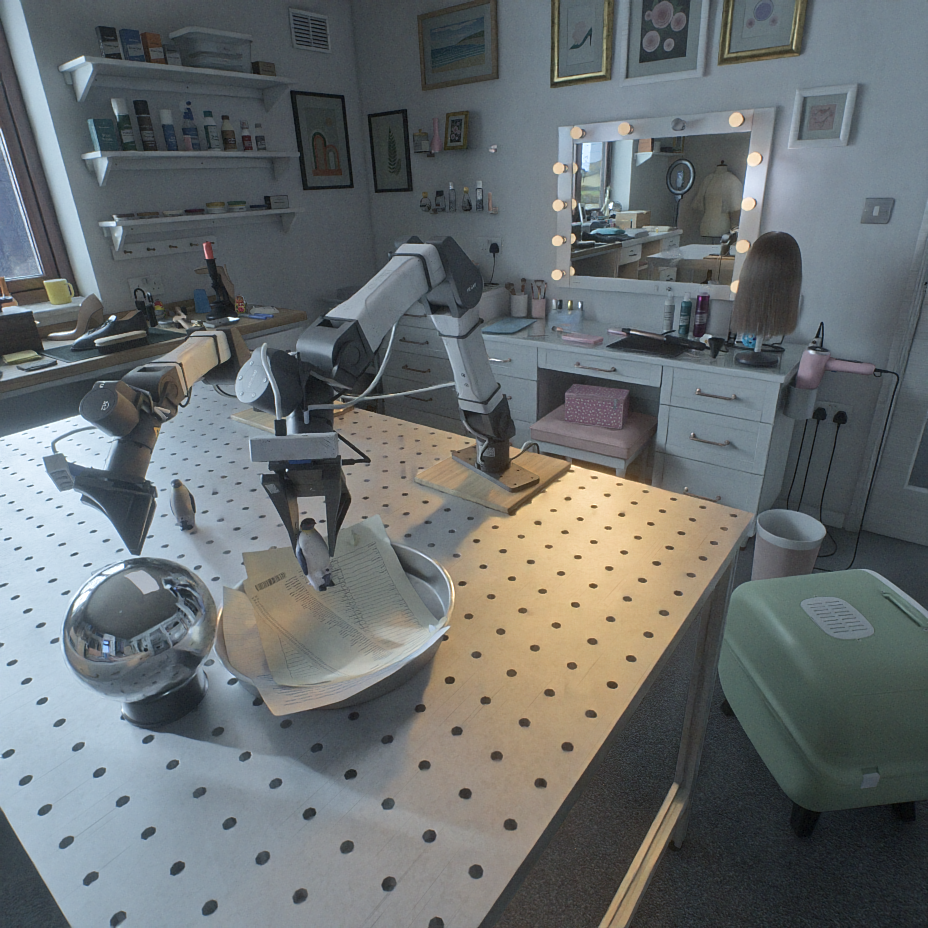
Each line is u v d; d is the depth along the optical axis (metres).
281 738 0.616
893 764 1.173
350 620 0.779
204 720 0.641
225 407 1.587
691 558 0.880
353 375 0.742
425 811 0.538
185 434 1.418
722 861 1.305
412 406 3.235
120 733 0.628
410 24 2.924
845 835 1.342
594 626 0.755
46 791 0.566
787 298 1.987
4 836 1.410
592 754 0.585
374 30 3.062
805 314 2.326
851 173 2.079
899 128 1.955
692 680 1.130
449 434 1.354
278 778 0.574
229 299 2.716
